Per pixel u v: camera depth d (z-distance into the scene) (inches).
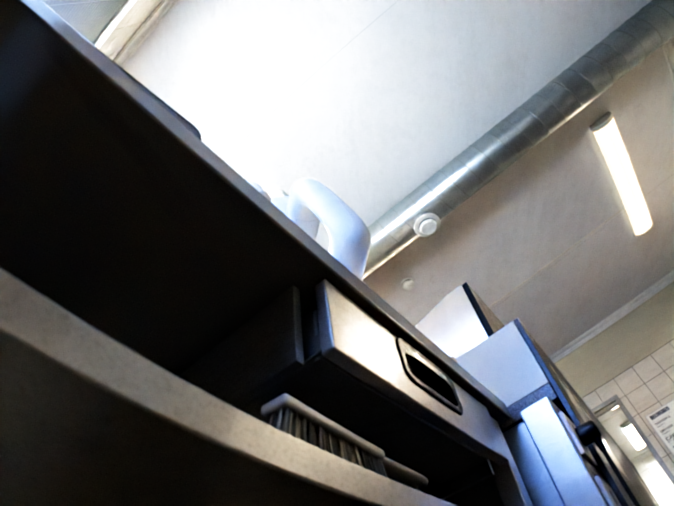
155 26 78.69
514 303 135.62
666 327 130.66
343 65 88.47
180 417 9.18
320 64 87.82
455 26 85.75
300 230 20.48
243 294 20.78
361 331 19.80
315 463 11.82
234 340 21.44
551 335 148.27
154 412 8.72
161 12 76.73
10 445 9.02
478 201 111.74
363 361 17.88
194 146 16.80
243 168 99.23
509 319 139.74
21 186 16.17
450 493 26.50
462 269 124.38
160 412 8.83
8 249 17.75
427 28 85.55
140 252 18.76
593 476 22.08
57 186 16.42
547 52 90.49
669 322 130.85
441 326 43.75
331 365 18.10
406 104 94.91
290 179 102.30
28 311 7.64
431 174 105.74
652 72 95.12
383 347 20.67
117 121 15.33
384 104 94.41
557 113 86.95
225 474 10.44
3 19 12.59
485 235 118.37
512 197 112.23
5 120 14.56
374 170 103.48
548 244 123.20
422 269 122.51
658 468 223.85
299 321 18.92
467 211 113.14
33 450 9.20
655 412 116.87
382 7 82.27
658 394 120.05
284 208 41.32
